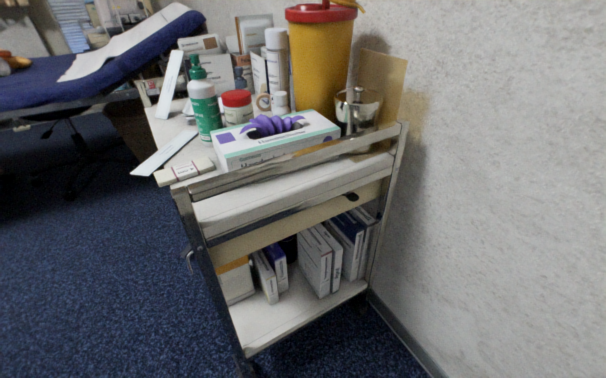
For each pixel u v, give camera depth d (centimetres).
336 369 84.7
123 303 103.5
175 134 67.5
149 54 109.0
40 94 101.6
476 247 56.2
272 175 43.1
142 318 98.8
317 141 52.3
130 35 129.9
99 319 98.9
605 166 35.7
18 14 199.2
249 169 41.4
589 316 42.7
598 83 33.9
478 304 60.4
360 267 81.6
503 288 53.9
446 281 66.5
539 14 36.5
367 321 96.2
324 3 53.1
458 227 58.5
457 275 62.9
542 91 38.8
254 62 80.4
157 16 140.8
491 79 44.0
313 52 54.3
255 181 42.1
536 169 42.6
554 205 42.0
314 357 87.5
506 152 45.5
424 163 60.9
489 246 53.6
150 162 56.5
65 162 164.1
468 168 52.2
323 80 57.6
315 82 57.9
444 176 57.4
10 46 205.3
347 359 86.9
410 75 56.7
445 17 47.0
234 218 44.0
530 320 51.2
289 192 48.5
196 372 84.9
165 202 149.6
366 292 87.3
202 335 93.7
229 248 49.9
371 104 50.8
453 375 75.4
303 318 76.1
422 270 72.7
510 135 44.2
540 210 43.9
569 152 38.4
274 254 73.9
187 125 71.4
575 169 38.4
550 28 36.0
